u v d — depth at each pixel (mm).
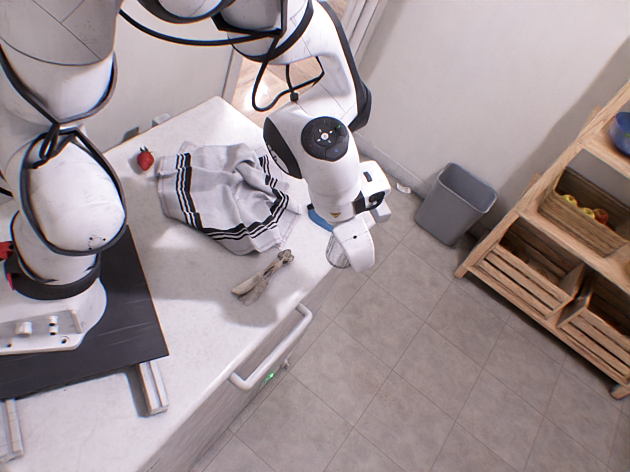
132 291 977
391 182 2811
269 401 1868
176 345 980
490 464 1989
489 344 2345
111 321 930
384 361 2119
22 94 531
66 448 821
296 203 1262
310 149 744
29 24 484
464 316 2398
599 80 2061
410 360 2161
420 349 2210
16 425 792
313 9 625
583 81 2095
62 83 531
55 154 611
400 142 2720
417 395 2072
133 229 1104
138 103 1376
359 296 2279
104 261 997
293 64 3197
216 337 1015
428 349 2223
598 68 2041
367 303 2270
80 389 880
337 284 2281
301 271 1175
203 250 1127
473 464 1967
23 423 824
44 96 538
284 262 1165
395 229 2602
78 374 858
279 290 1126
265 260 1163
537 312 2402
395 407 2010
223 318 1044
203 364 974
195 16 488
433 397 2089
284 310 1101
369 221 1340
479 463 1978
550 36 2077
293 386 1931
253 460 1730
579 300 2351
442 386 2133
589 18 1972
